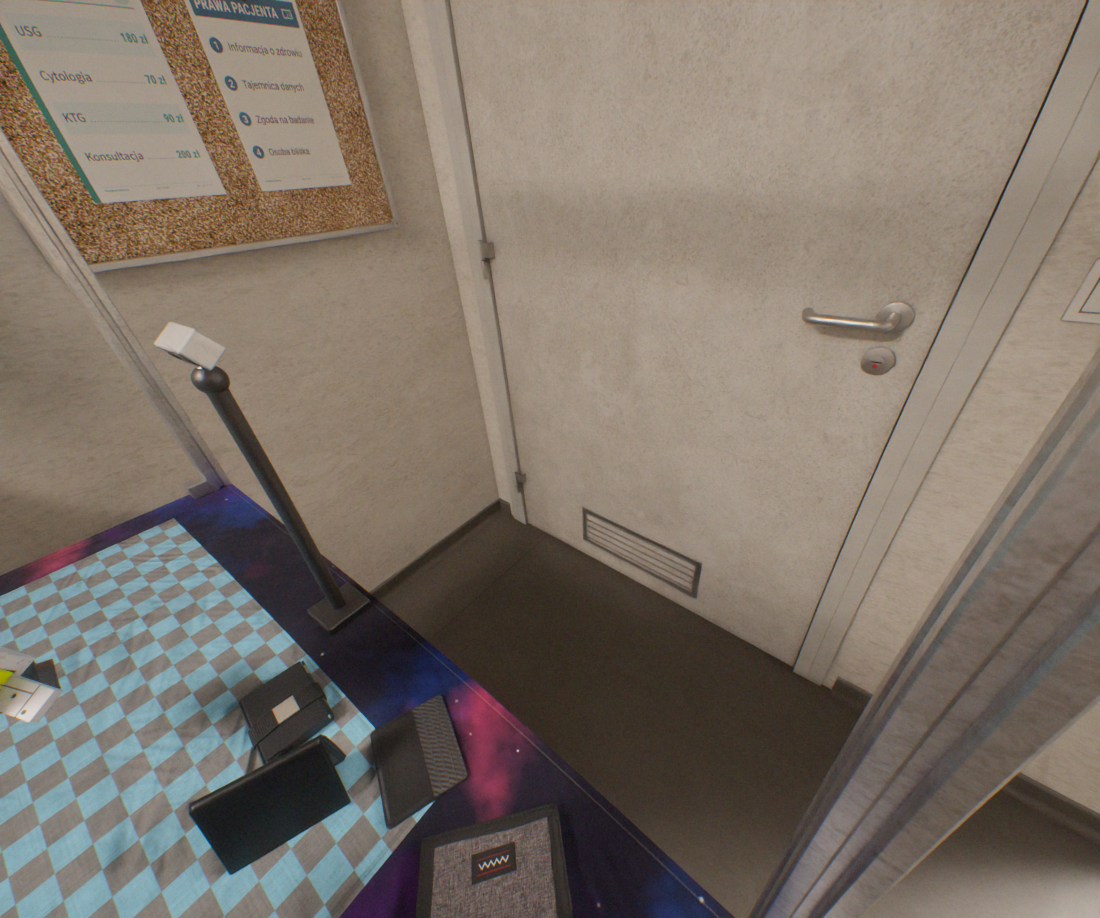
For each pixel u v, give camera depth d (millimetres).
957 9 657
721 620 1519
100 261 911
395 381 1459
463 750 505
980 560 122
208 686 587
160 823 476
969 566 136
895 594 1099
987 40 654
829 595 1196
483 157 1230
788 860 258
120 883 441
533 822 439
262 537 803
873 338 879
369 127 1180
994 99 672
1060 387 766
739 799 1162
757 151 856
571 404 1464
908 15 685
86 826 479
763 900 323
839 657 1291
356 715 543
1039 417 797
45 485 961
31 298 872
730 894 1031
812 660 1341
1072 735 1021
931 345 851
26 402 907
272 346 1172
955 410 848
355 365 1344
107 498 1036
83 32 821
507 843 429
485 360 1632
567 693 1386
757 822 1126
